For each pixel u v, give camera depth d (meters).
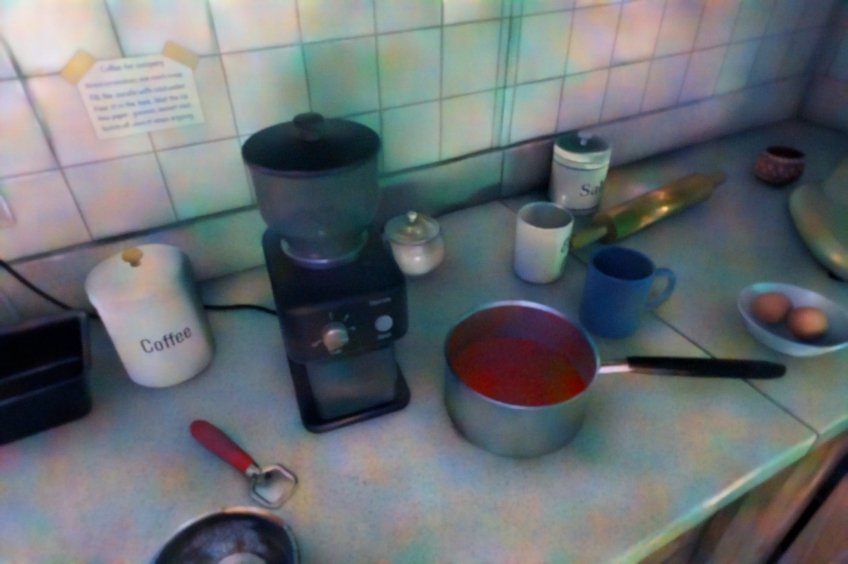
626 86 1.064
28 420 0.594
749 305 0.756
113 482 0.564
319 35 0.740
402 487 0.557
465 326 0.652
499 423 0.555
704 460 0.582
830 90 1.296
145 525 0.527
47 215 0.700
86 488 0.559
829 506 0.961
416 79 0.843
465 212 1.007
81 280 0.750
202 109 0.720
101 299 0.584
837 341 0.692
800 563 1.050
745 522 0.832
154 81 0.675
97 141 0.682
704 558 0.836
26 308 0.735
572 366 0.655
